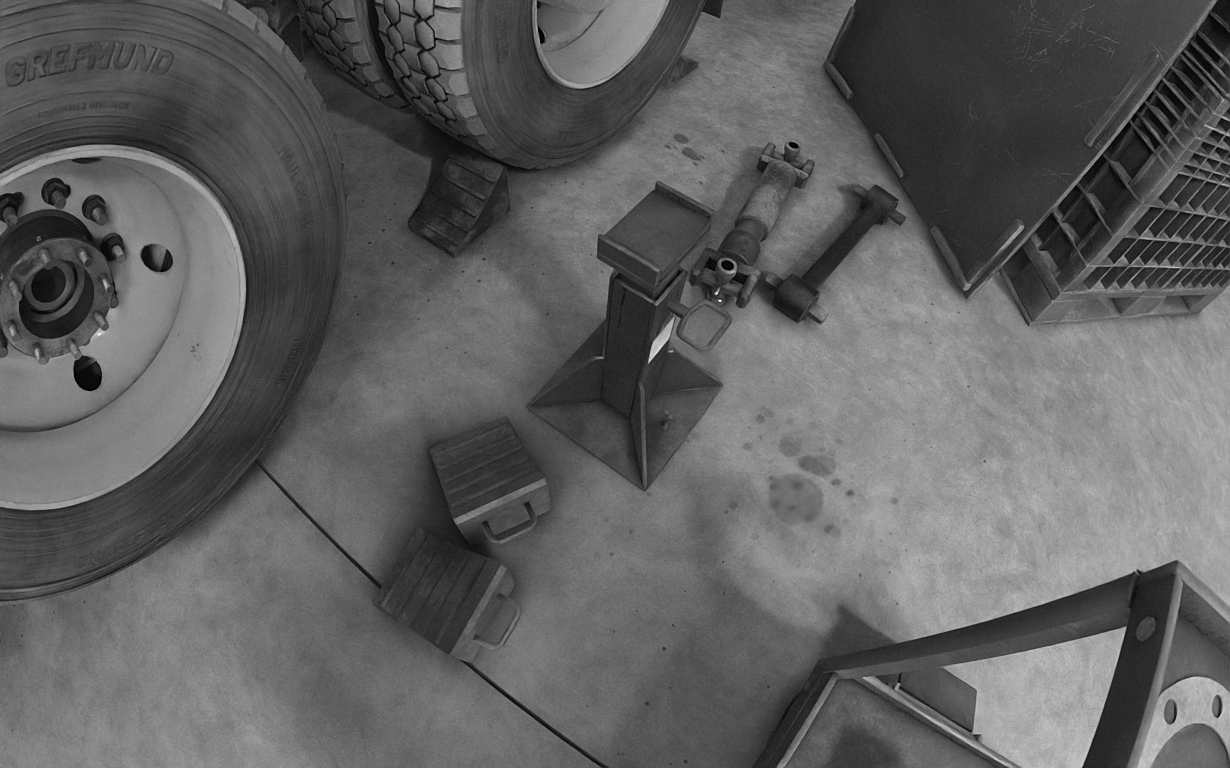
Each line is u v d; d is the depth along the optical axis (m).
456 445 1.139
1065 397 1.327
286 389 1.057
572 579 1.059
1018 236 1.242
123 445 0.831
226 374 0.923
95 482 0.760
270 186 0.774
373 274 1.365
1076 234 1.234
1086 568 1.098
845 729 0.769
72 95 0.432
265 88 0.662
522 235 1.446
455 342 1.286
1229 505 1.188
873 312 1.404
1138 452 1.259
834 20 2.209
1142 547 1.124
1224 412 1.357
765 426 1.233
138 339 0.904
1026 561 1.106
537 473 1.010
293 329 0.987
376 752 0.877
